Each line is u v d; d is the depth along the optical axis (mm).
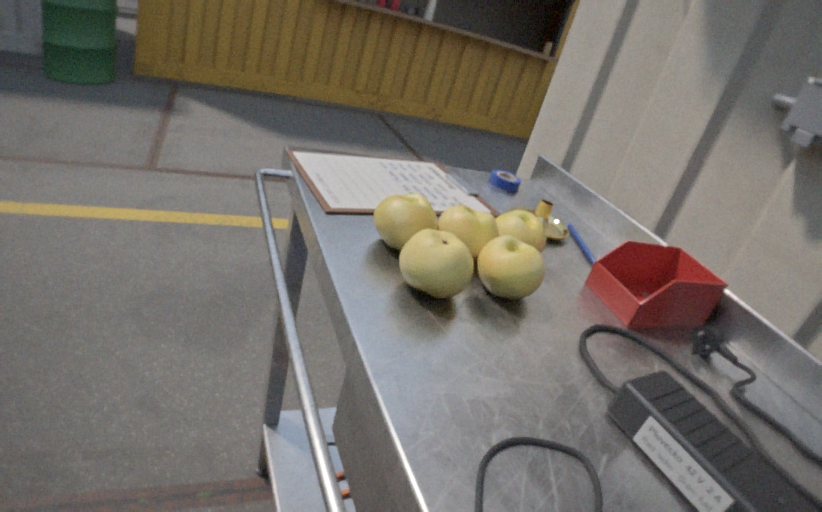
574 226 857
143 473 1092
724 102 668
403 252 508
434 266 481
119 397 1257
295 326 442
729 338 623
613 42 868
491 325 507
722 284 604
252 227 2278
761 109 625
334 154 825
